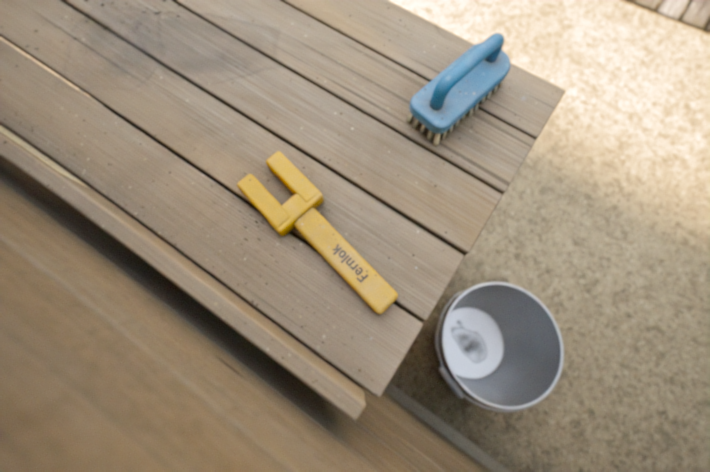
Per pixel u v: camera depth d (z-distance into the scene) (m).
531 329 0.998
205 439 0.169
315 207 0.428
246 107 0.480
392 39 0.517
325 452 0.258
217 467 0.155
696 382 1.125
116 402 0.151
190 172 0.451
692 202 1.307
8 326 0.154
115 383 0.163
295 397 0.346
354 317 0.396
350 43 0.514
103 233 0.469
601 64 1.497
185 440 0.158
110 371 0.170
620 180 1.334
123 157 0.457
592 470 1.051
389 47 0.513
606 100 1.443
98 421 0.134
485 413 1.094
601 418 1.092
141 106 0.481
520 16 1.578
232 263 0.415
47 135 0.466
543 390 0.865
